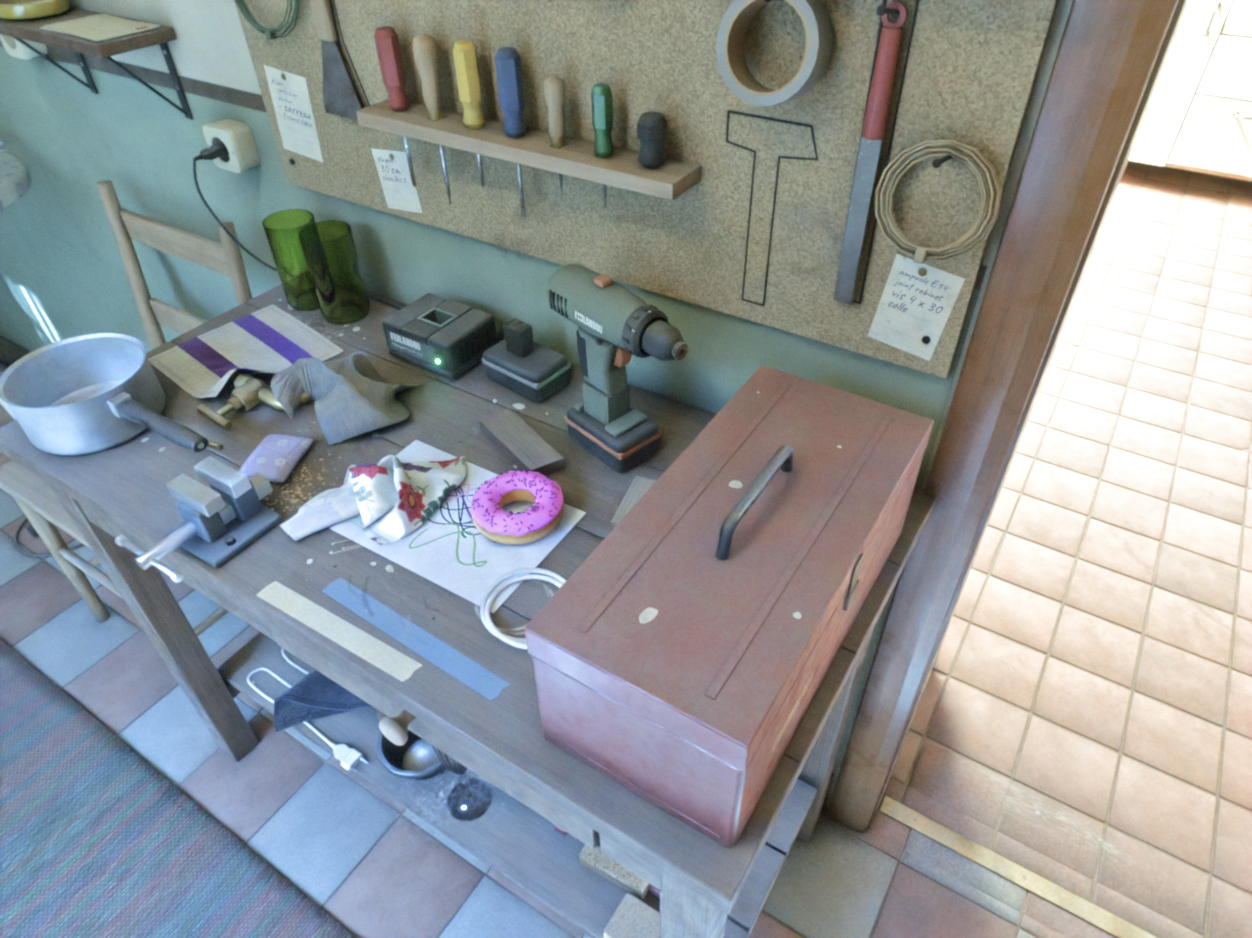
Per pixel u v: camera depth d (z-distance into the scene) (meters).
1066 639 1.775
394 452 1.033
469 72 0.928
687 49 0.813
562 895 1.196
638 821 0.669
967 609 1.841
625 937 1.126
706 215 0.909
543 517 0.893
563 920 1.356
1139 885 1.387
